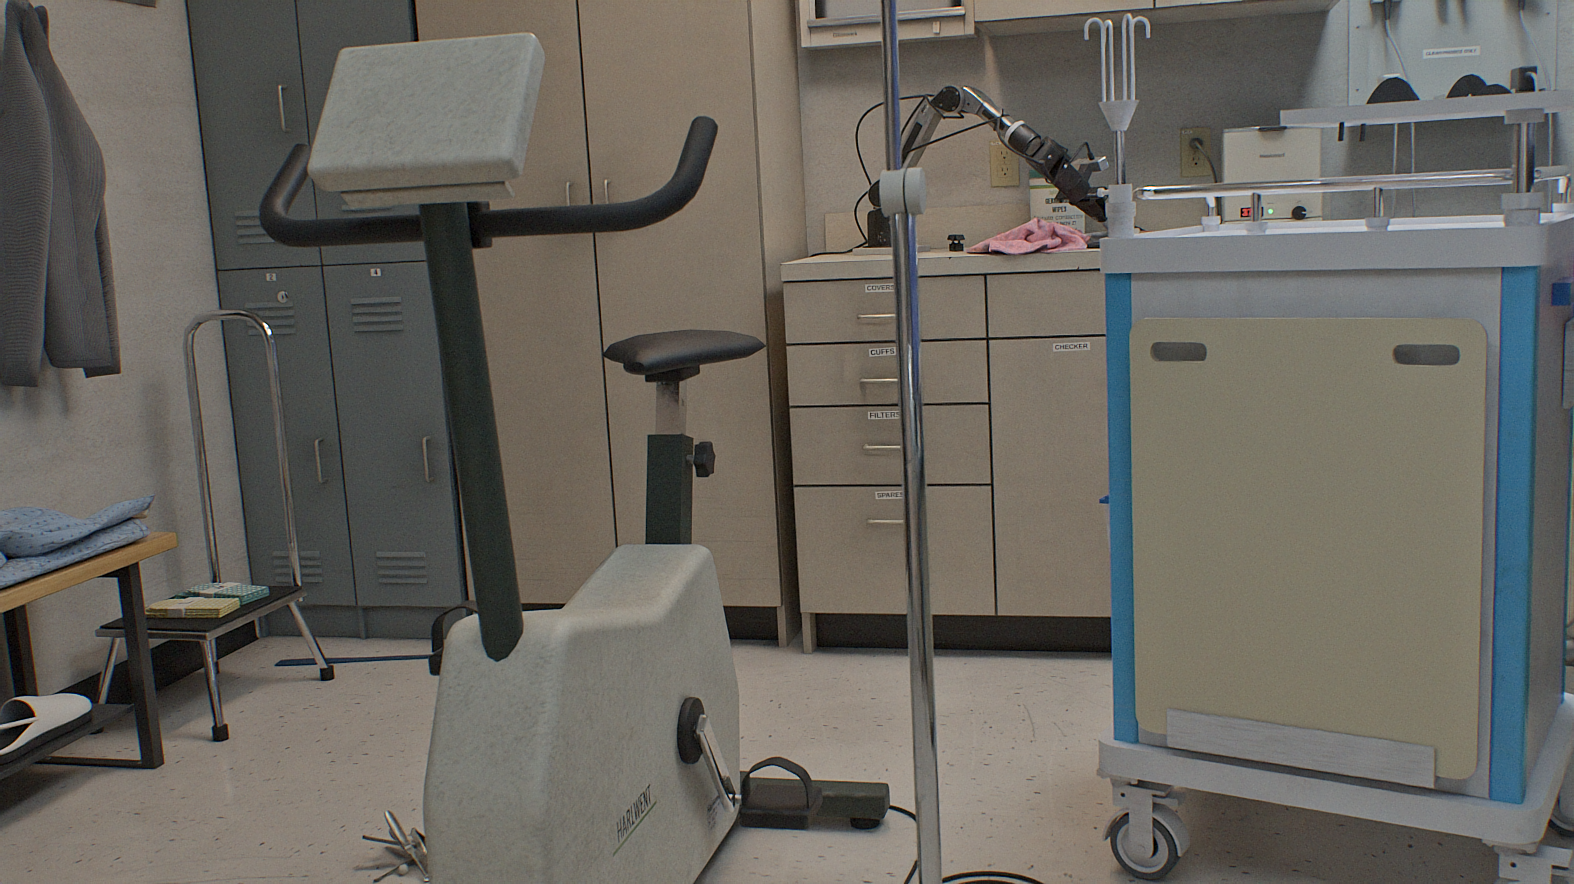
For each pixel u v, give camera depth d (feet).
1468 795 6.457
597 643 5.654
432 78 4.877
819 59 12.099
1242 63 11.366
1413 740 6.428
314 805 8.870
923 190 4.641
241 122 11.767
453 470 11.916
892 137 4.607
